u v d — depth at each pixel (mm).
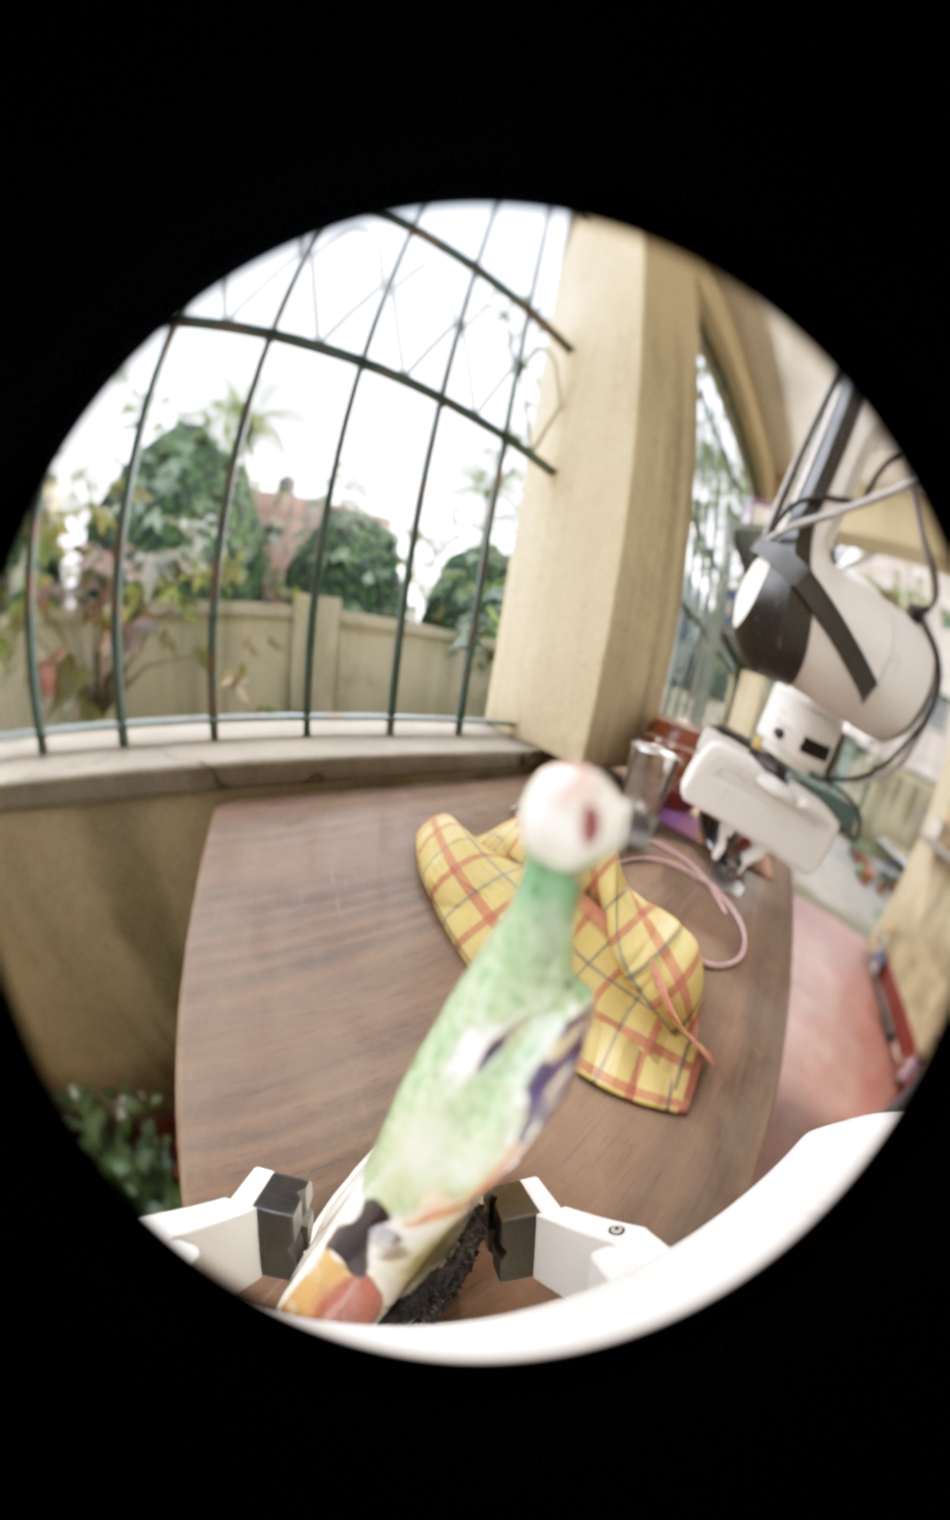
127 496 142
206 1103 65
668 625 511
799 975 995
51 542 430
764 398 775
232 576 1032
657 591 453
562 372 370
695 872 310
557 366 374
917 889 780
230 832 220
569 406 380
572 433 390
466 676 490
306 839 242
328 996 130
